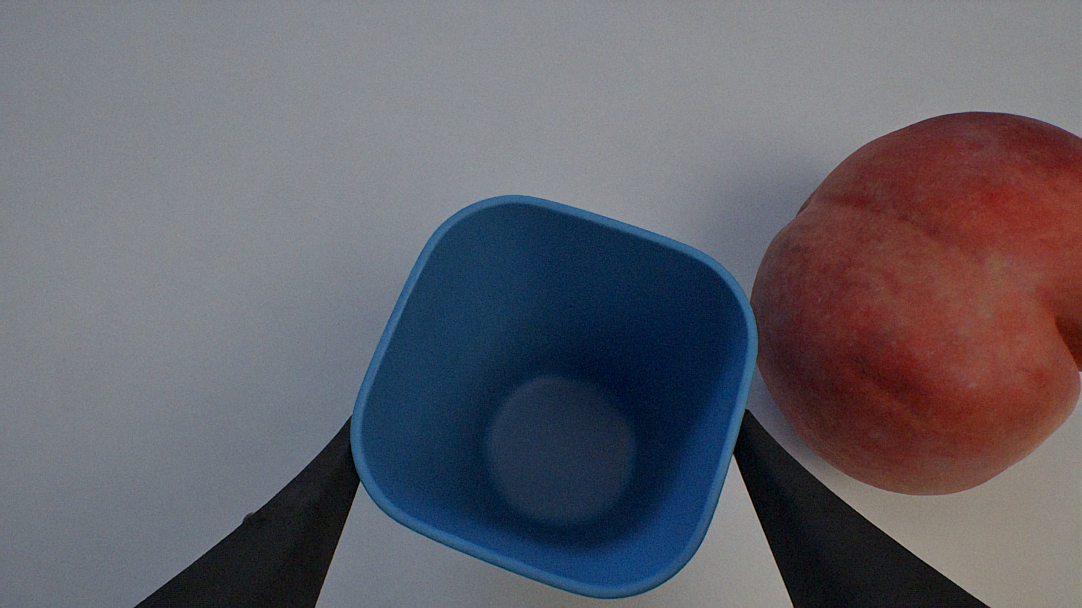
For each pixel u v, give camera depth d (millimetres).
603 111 262
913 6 271
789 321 176
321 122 263
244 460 228
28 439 232
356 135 261
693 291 148
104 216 254
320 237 250
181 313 243
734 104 261
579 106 262
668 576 121
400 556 218
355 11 277
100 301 245
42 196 257
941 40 267
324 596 215
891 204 167
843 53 266
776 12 272
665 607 212
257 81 269
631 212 249
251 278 246
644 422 214
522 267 166
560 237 151
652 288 157
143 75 271
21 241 252
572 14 274
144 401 234
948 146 169
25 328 243
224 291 245
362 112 264
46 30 278
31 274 248
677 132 258
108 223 253
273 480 226
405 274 245
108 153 262
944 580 93
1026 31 267
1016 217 155
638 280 156
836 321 166
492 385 213
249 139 262
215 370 237
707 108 261
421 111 264
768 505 120
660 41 270
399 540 219
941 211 160
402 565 217
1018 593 210
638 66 267
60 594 217
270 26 276
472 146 259
